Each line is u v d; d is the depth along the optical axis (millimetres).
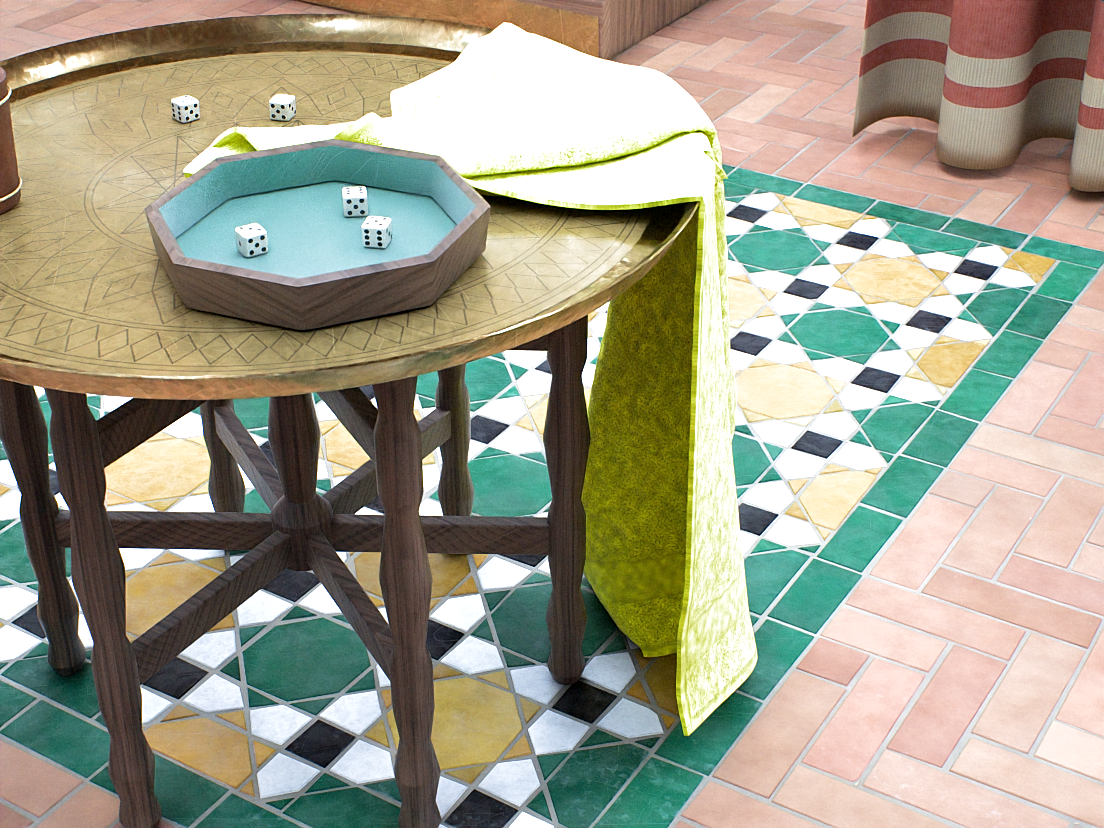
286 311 1002
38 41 2730
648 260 1045
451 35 1414
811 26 2776
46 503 1331
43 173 1209
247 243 1070
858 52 2671
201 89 1346
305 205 1144
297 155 1156
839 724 1363
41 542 1342
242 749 1342
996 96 2194
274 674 1418
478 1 2693
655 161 1178
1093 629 1463
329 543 1311
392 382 1048
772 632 1461
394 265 1007
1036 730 1356
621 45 2667
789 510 1615
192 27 1419
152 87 1350
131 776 1225
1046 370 1835
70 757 1335
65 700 1391
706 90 2538
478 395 1796
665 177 1152
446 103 1227
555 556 1336
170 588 1517
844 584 1518
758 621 1476
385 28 1429
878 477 1665
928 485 1650
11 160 1145
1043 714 1373
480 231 1076
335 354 989
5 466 1685
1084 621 1472
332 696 1396
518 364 1854
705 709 1297
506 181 1185
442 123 1224
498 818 1277
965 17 2156
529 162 1185
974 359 1857
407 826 1246
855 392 1798
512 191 1143
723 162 2311
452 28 1414
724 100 2502
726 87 2548
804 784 1306
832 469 1674
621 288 1043
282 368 975
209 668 1427
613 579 1435
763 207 2188
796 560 1549
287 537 1318
